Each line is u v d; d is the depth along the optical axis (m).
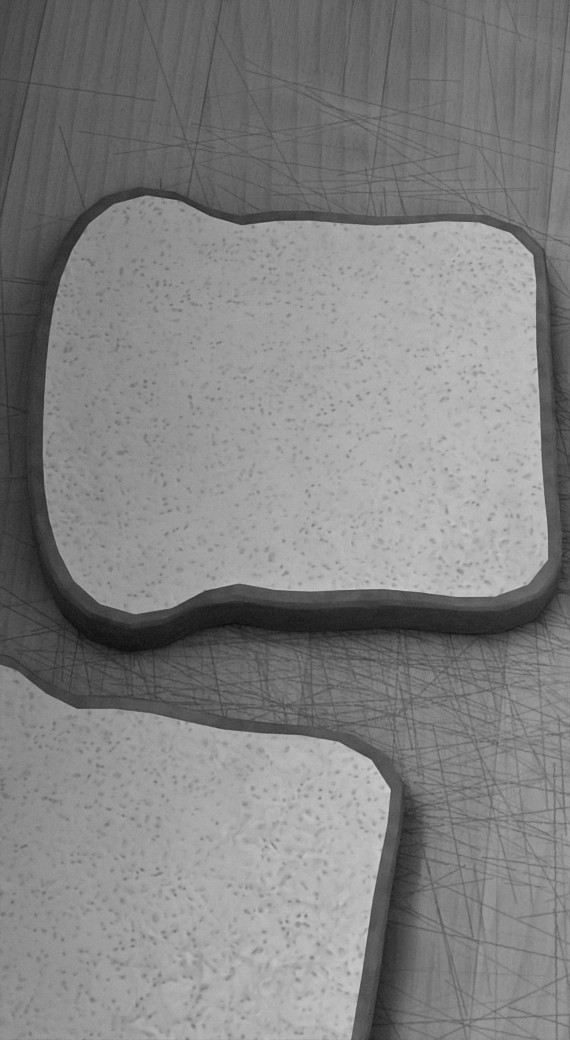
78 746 0.544
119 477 0.573
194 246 0.602
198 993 0.520
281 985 0.521
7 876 0.530
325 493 0.573
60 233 0.618
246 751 0.544
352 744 0.545
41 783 0.540
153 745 0.544
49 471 0.573
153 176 0.626
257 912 0.528
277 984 0.521
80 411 0.581
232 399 0.583
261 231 0.604
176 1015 0.518
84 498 0.571
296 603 0.560
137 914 0.527
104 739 0.544
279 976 0.522
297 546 0.566
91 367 0.586
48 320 0.591
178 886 0.530
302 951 0.524
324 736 0.546
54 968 0.521
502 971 0.537
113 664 0.567
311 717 0.562
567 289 0.614
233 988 0.520
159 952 0.524
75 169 0.626
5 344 0.603
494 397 0.585
